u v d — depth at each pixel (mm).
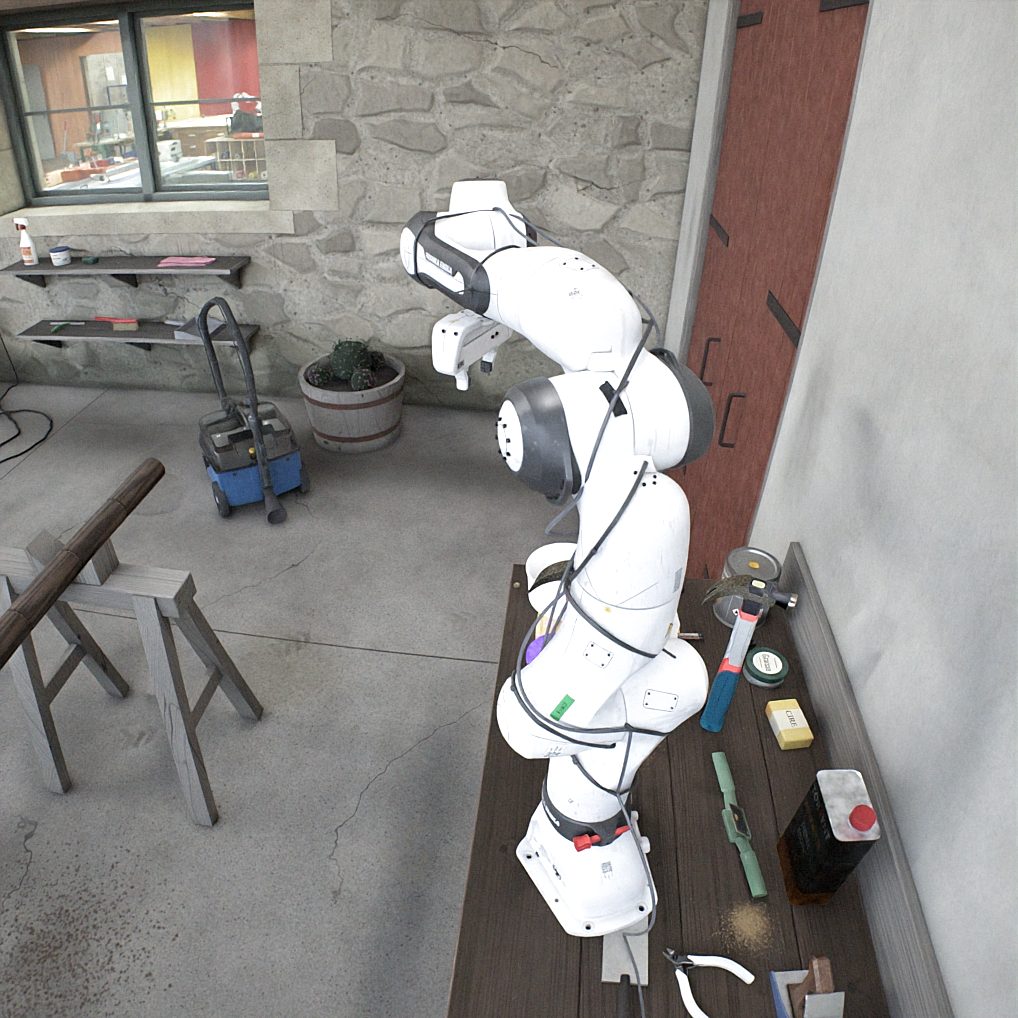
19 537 2847
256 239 3548
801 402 1483
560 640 735
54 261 3492
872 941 849
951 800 762
